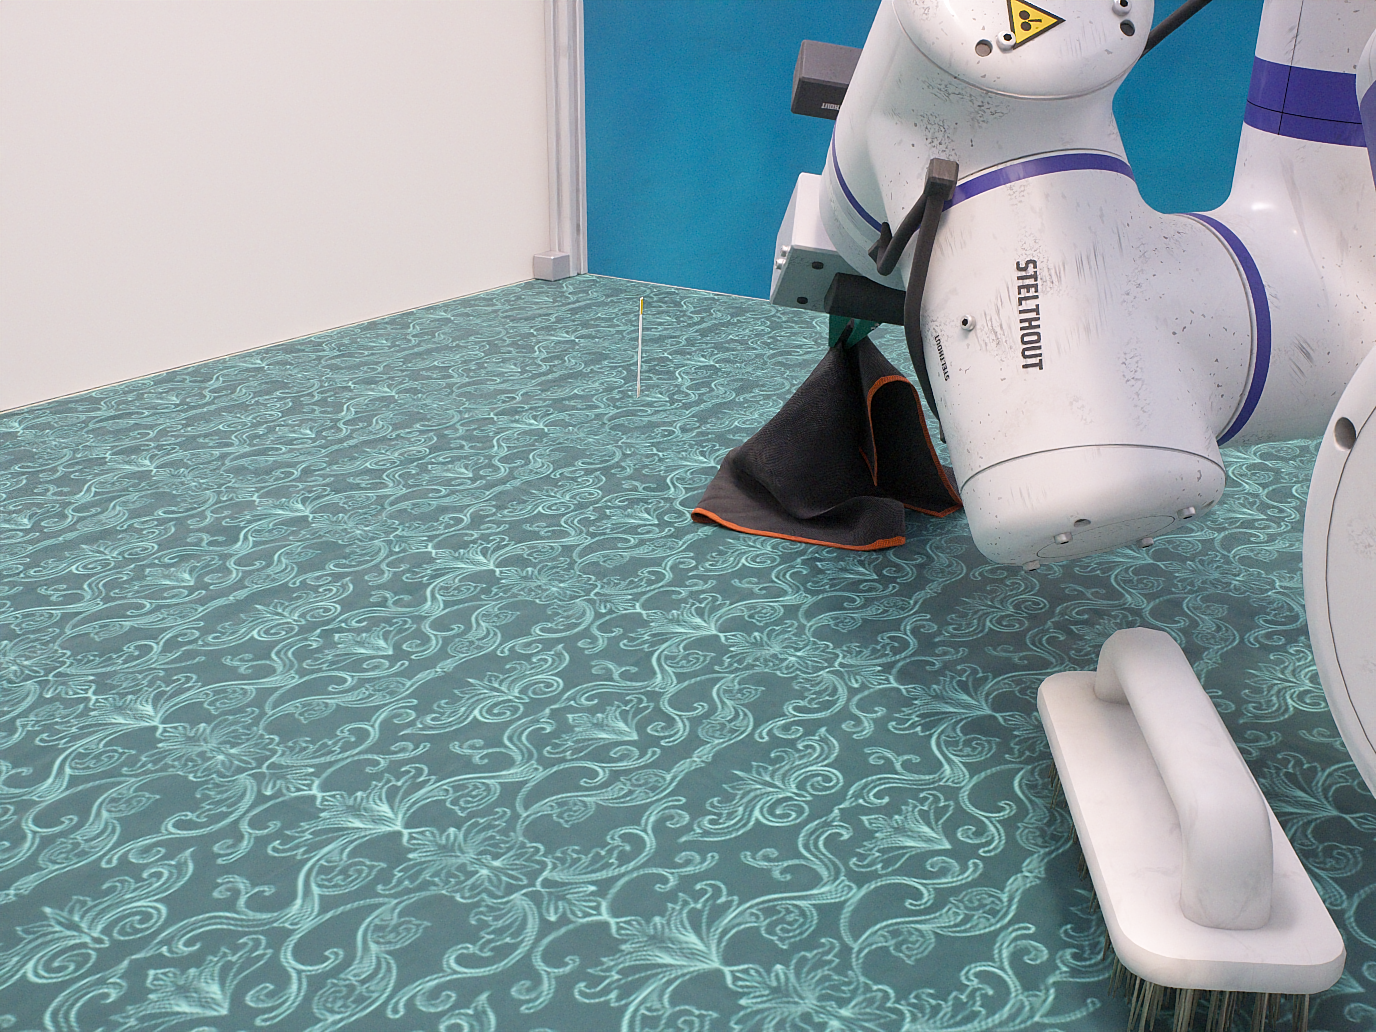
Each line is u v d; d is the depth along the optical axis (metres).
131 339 1.238
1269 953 0.459
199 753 0.664
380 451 1.069
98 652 0.760
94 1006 0.505
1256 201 0.621
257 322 1.341
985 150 0.585
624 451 1.072
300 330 1.384
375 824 0.611
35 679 0.731
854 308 0.791
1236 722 0.697
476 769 0.653
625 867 0.583
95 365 1.215
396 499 0.975
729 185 2.254
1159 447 0.555
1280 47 0.606
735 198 2.274
